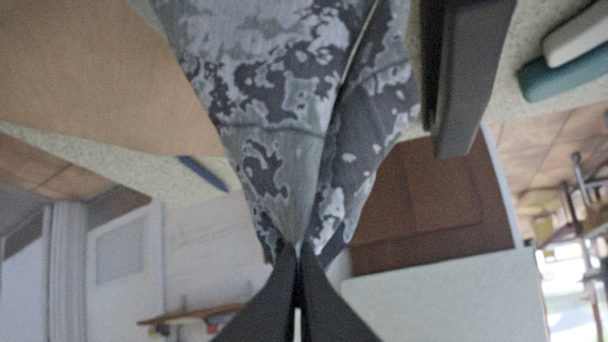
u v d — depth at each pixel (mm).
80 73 174
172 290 1489
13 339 1905
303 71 90
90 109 203
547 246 3313
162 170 318
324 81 91
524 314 932
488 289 974
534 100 226
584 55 188
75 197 1848
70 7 140
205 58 100
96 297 1811
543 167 2266
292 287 83
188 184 359
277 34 90
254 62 94
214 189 382
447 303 1014
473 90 176
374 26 90
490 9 123
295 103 92
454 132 232
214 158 317
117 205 1820
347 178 100
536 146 1942
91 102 198
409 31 185
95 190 1828
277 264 89
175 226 1522
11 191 1613
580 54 190
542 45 197
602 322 4347
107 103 202
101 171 292
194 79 105
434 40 185
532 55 205
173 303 1480
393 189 1090
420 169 1067
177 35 104
